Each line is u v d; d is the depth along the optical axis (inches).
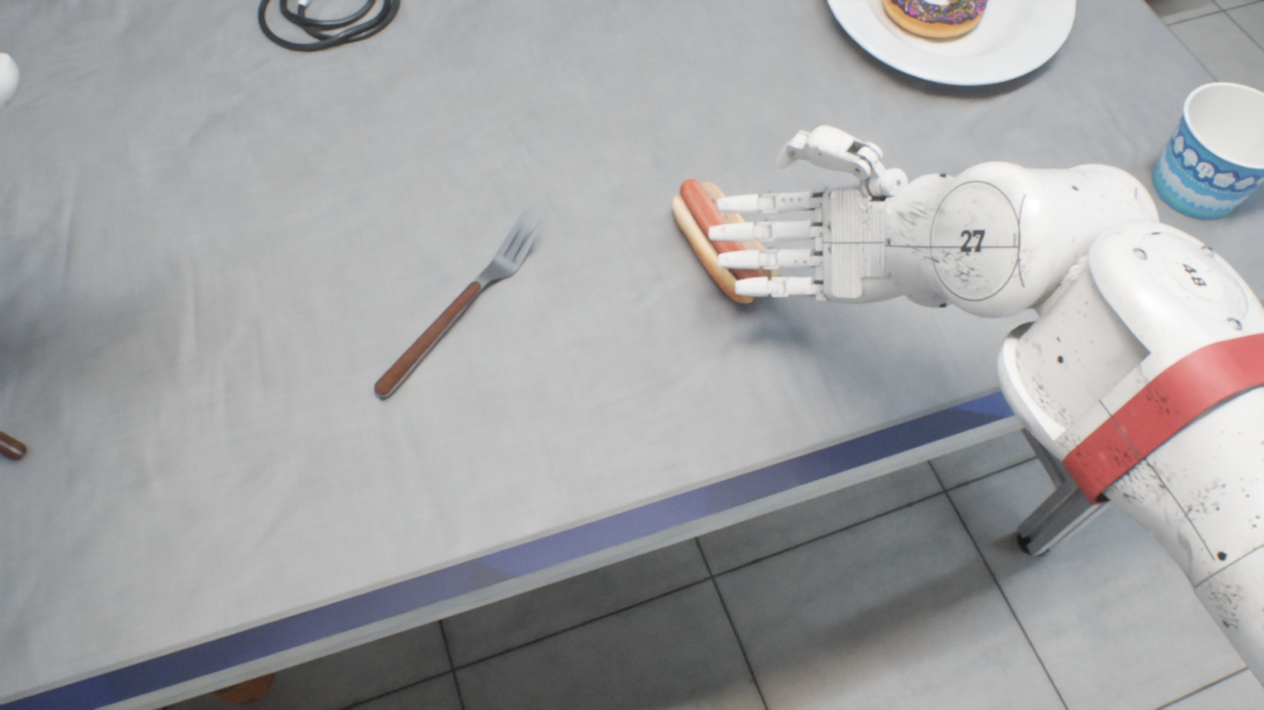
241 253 30.85
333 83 35.00
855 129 33.85
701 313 29.68
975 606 53.45
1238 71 76.70
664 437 27.43
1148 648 52.17
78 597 24.84
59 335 29.17
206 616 24.62
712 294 30.06
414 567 25.36
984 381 28.44
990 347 29.07
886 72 35.41
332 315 29.59
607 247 31.02
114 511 26.13
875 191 22.41
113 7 37.32
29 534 25.75
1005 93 34.88
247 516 26.09
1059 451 16.98
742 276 28.78
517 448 27.22
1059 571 54.52
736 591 53.90
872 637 52.54
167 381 28.32
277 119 34.03
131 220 31.57
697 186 30.46
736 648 52.21
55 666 23.89
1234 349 14.79
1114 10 37.43
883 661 51.85
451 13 37.06
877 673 51.51
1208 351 14.68
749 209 26.10
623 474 26.81
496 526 25.98
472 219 31.62
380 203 31.97
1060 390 17.00
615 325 29.43
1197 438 14.70
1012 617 53.12
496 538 25.80
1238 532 14.25
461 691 50.94
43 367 28.56
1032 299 17.31
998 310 17.70
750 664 51.76
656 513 26.24
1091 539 55.54
